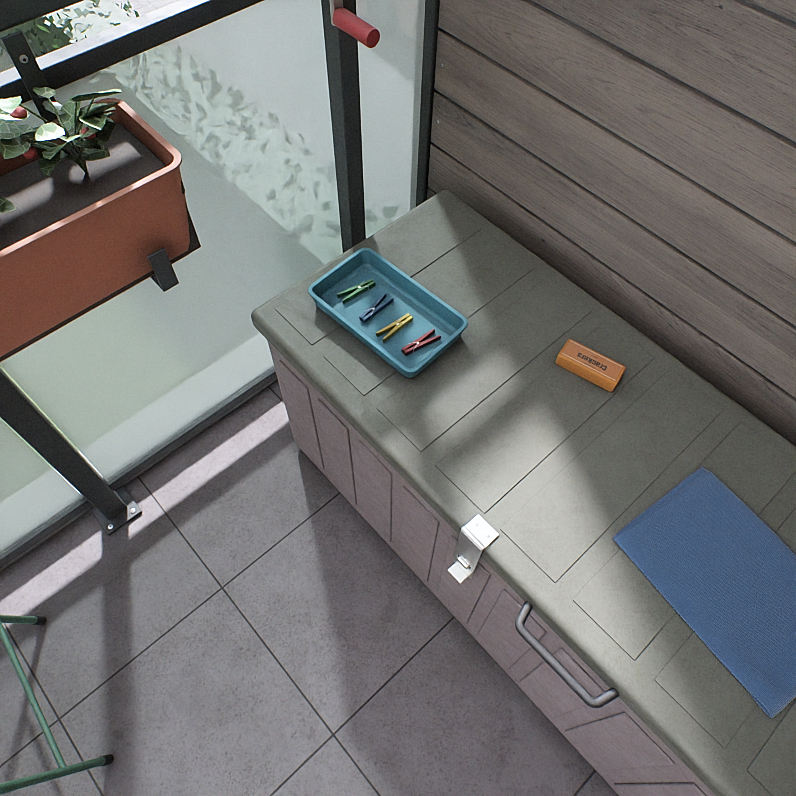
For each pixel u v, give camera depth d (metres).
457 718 1.325
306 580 1.468
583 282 1.307
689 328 1.166
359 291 1.199
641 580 0.936
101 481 1.410
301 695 1.344
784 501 1.005
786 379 1.071
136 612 1.427
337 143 1.192
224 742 1.297
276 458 1.628
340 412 1.109
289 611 1.432
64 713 1.321
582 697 0.875
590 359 1.104
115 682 1.352
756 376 1.114
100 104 0.783
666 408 1.089
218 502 1.564
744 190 0.935
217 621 1.419
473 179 1.380
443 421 1.070
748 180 0.921
